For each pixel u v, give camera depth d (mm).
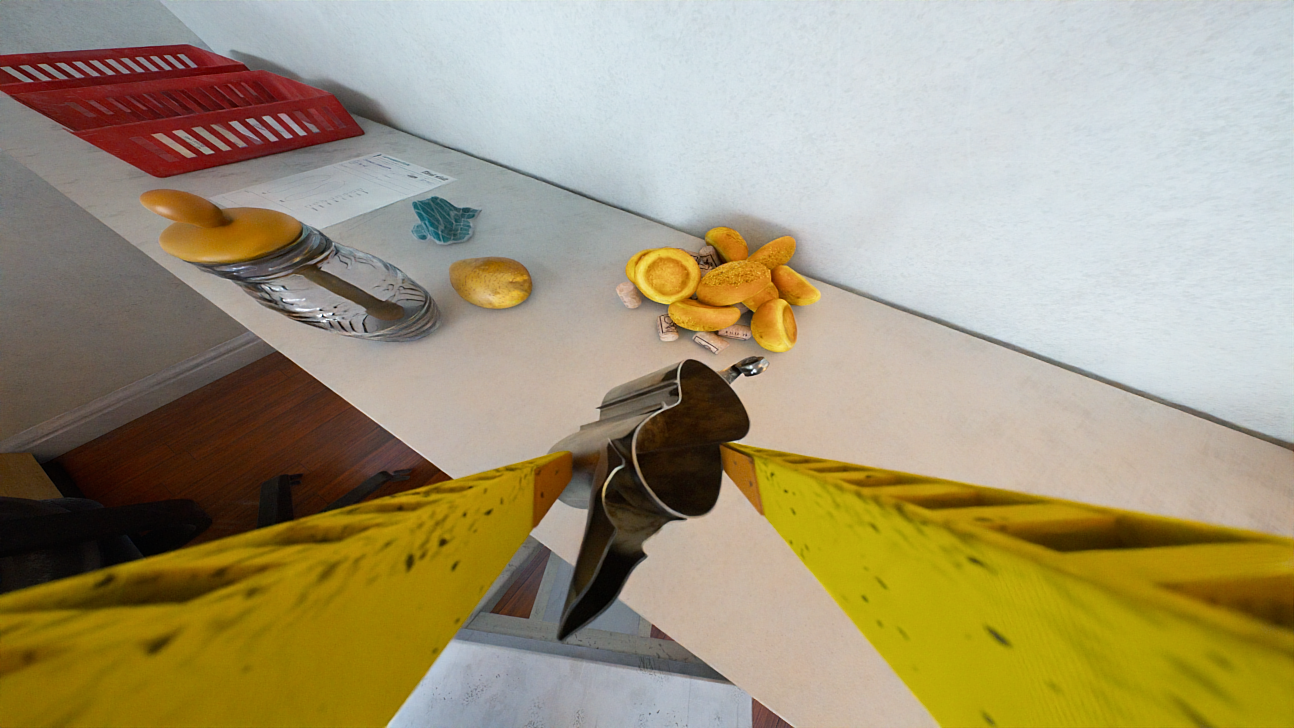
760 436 225
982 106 179
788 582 173
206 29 574
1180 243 188
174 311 851
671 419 164
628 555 58
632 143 324
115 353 818
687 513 74
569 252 345
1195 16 128
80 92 392
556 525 182
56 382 773
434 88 402
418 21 323
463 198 400
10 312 660
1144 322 234
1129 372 274
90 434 877
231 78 469
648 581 169
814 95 213
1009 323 290
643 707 205
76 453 863
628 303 281
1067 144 176
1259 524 211
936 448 229
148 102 430
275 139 452
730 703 209
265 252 144
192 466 863
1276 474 236
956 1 153
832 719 142
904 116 200
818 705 145
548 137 377
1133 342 250
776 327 229
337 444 926
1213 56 134
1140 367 265
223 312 934
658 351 267
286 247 153
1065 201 197
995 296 274
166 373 920
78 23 529
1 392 719
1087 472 226
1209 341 224
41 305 684
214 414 956
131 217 329
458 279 240
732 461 74
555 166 419
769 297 263
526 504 55
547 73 301
